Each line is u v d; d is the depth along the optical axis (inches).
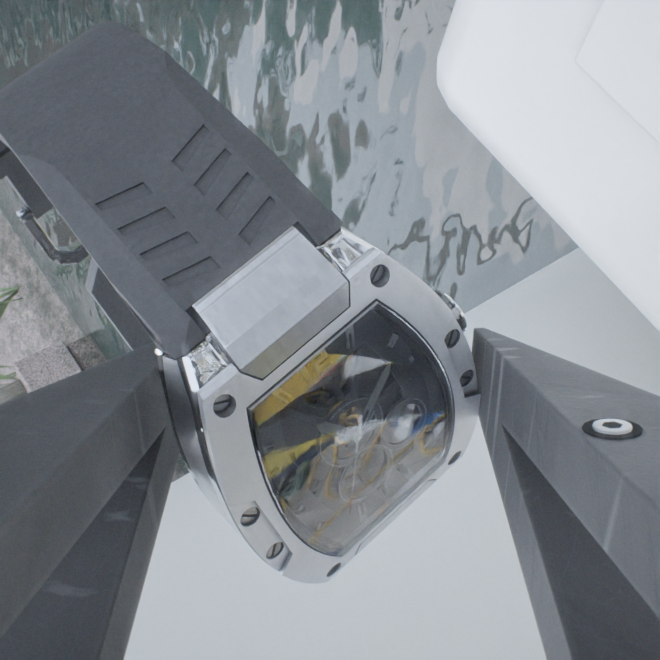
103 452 4.11
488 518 13.19
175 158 4.72
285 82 97.32
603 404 4.24
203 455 4.61
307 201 4.73
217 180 4.69
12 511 3.22
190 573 12.13
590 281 15.69
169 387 4.67
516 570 12.86
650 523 3.26
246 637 11.84
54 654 4.23
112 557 4.57
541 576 4.59
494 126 11.62
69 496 3.72
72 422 4.07
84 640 4.27
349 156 93.60
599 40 9.57
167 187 4.66
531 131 11.13
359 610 12.24
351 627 12.11
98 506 4.08
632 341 15.15
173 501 12.82
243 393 4.51
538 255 76.81
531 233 76.31
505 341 5.33
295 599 12.18
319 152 98.01
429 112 80.11
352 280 4.65
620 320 15.32
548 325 15.04
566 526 4.69
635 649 4.24
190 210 4.64
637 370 14.87
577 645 4.25
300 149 100.98
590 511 3.85
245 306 4.52
